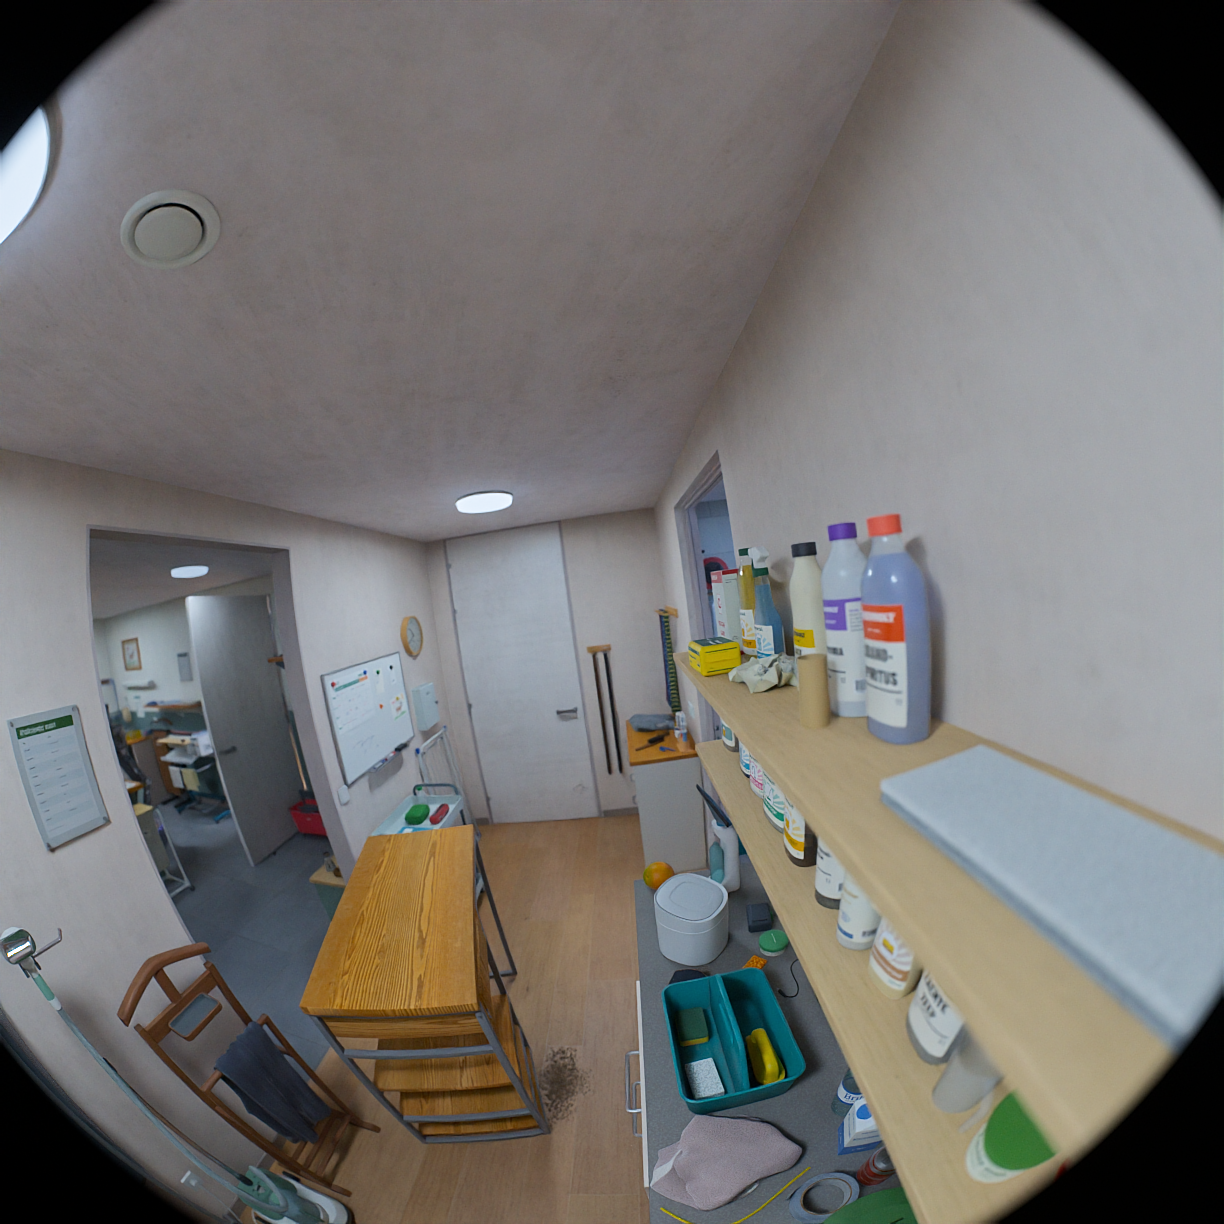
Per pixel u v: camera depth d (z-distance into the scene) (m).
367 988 0.773
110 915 0.492
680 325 0.902
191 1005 0.523
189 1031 0.429
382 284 0.600
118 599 2.804
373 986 0.785
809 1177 0.216
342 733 2.014
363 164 0.335
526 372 1.057
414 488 1.941
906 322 0.388
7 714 0.375
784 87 0.260
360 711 2.227
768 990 0.677
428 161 0.365
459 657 3.548
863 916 0.402
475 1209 0.396
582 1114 0.900
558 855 2.996
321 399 0.939
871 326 0.460
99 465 0.734
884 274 0.391
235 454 1.069
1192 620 0.107
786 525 0.927
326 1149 0.504
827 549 0.749
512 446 1.621
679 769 2.569
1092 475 0.198
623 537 3.474
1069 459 0.220
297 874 2.618
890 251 0.360
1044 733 0.273
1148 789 0.132
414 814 2.270
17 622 0.451
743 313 0.853
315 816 3.191
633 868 2.718
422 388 1.031
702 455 1.594
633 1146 0.725
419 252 0.546
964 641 0.405
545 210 0.508
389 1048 0.891
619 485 2.548
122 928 0.510
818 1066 0.485
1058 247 0.141
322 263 0.496
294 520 1.856
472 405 1.200
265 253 0.420
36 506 0.515
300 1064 0.675
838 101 0.261
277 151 0.253
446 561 3.533
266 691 3.398
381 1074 0.764
